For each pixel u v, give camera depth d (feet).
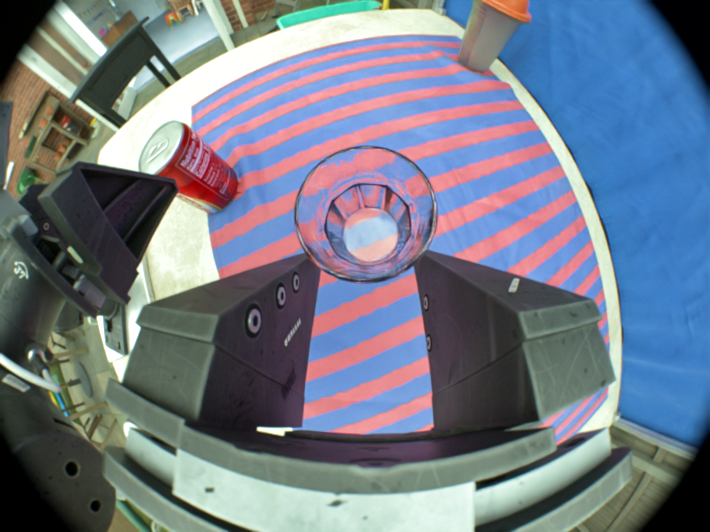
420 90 0.878
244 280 0.193
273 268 0.246
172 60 4.547
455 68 0.874
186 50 4.585
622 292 0.741
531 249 0.793
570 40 0.395
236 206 0.814
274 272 0.225
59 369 3.092
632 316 0.644
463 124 0.856
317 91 0.876
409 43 0.931
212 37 4.608
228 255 0.793
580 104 0.616
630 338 0.666
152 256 0.797
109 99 2.086
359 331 0.763
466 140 0.846
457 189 0.819
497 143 0.848
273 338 0.188
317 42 0.934
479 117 0.864
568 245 0.795
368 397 0.735
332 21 0.970
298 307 0.268
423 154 0.835
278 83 0.888
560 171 0.839
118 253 0.223
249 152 0.820
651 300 0.493
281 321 0.210
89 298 0.197
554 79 0.681
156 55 2.498
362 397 0.735
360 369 0.748
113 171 0.193
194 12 5.124
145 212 0.314
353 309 0.772
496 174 0.829
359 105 0.864
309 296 0.323
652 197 0.399
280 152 0.838
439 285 0.253
